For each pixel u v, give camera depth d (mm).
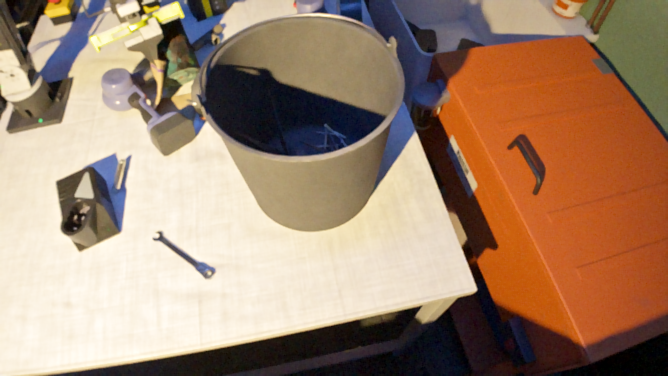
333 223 700
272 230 719
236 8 1067
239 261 687
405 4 1490
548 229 737
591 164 820
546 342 746
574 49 1020
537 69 971
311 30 639
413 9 1517
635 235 733
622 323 643
